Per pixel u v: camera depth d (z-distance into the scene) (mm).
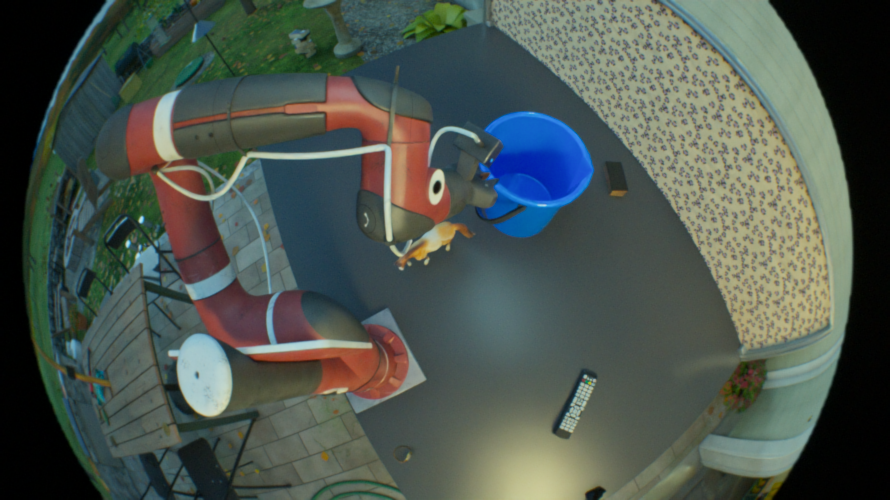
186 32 3507
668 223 852
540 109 1022
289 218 964
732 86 400
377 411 762
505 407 740
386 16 2418
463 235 895
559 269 841
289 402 1437
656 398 691
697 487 978
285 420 1405
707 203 696
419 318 833
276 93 257
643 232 851
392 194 352
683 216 829
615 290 807
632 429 673
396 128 317
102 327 882
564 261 847
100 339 861
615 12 612
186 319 1629
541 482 659
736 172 531
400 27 2320
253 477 1286
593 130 981
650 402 691
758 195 474
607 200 894
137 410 742
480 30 1205
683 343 730
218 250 450
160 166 328
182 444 1339
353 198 963
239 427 1394
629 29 615
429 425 741
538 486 655
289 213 970
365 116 304
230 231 1796
